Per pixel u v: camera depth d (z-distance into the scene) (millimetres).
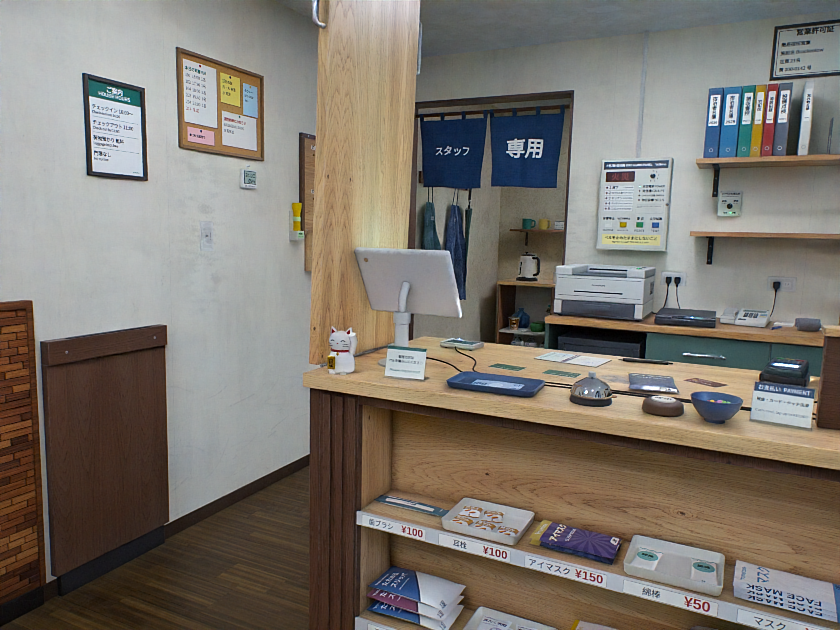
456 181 3885
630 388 1447
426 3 2930
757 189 3135
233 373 2885
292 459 3326
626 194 3321
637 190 3295
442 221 4728
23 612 2094
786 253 3110
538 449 1520
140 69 2334
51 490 2130
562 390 1437
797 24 2986
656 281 3381
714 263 3252
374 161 1745
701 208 3252
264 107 2930
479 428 1581
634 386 1457
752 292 3191
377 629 1566
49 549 2168
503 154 3732
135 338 2352
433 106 3925
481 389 1399
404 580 1611
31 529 2100
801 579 1257
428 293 1663
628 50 3325
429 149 3938
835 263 3028
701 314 2995
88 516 2254
